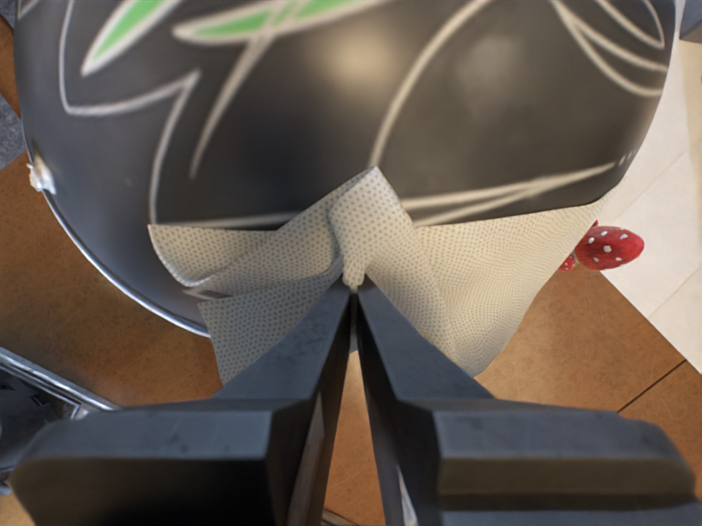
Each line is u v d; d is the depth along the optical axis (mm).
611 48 126
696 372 360
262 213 120
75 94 120
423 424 57
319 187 116
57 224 367
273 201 118
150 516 53
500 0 108
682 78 360
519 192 131
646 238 360
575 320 362
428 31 105
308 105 107
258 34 102
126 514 52
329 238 121
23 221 368
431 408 55
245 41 102
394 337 90
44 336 367
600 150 141
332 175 114
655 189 360
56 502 51
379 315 99
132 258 147
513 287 167
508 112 117
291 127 108
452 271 141
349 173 114
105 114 117
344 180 115
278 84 105
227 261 130
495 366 362
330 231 120
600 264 292
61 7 116
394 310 101
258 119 108
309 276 130
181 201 122
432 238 128
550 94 120
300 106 107
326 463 95
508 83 114
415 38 104
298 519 70
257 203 118
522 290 172
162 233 121
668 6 146
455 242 132
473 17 106
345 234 109
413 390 74
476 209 128
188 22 103
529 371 362
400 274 124
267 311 129
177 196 122
